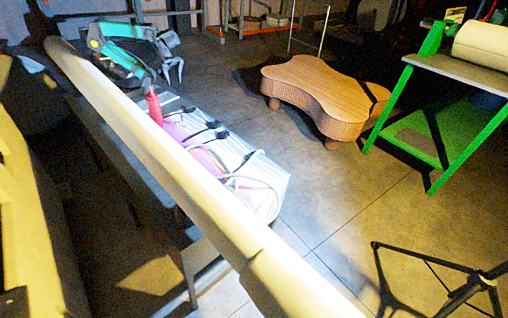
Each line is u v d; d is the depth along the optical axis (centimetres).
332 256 139.0
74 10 342.8
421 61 152.9
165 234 77.8
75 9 342.9
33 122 185.8
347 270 133.7
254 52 379.4
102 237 136.8
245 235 60.0
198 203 67.7
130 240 136.8
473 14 653.4
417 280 132.6
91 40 110.2
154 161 79.8
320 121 195.1
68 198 150.7
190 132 116.1
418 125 211.4
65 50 135.6
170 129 116.7
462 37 143.2
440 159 178.0
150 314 111.3
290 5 558.0
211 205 66.2
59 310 79.7
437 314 89.5
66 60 128.8
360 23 534.2
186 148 105.2
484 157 221.3
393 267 137.0
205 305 115.7
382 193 178.4
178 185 72.5
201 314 112.9
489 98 235.7
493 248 151.2
